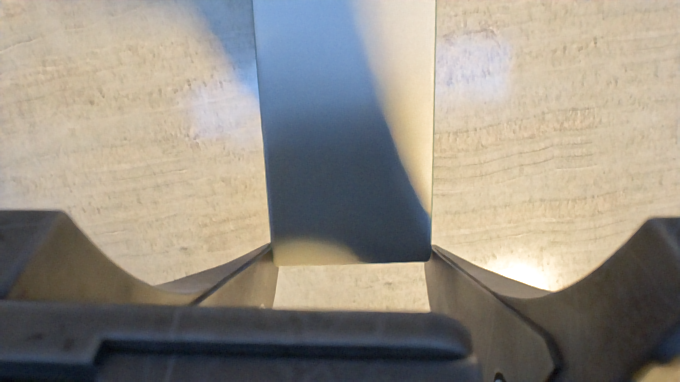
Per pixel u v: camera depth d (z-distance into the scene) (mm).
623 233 283
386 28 126
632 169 271
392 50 127
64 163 270
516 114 262
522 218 280
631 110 262
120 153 269
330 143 135
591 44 251
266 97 131
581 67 255
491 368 92
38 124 264
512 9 247
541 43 251
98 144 267
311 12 125
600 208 278
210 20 248
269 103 131
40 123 264
